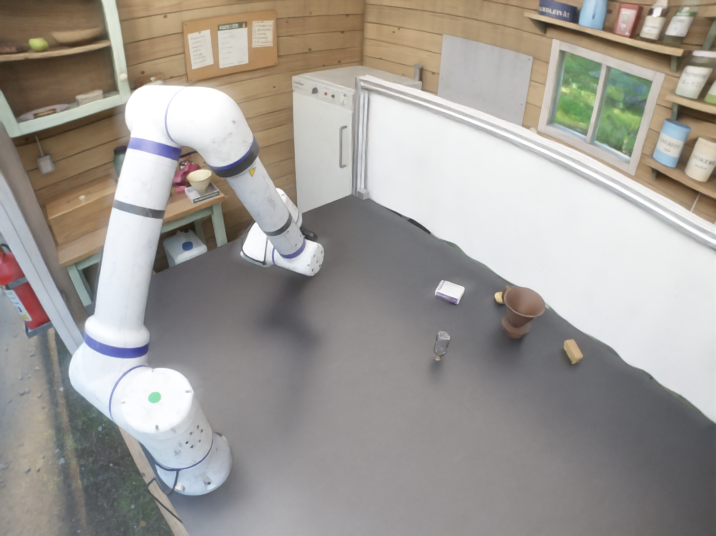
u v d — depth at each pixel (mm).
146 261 781
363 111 1687
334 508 822
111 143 1738
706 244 806
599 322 1224
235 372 1117
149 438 668
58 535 1269
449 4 1882
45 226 1664
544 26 1548
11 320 2155
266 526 772
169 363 1118
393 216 1801
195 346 1179
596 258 1157
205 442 781
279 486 858
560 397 1070
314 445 954
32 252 1383
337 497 845
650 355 1091
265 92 2210
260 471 885
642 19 1231
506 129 1187
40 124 1243
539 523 770
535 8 1548
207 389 1062
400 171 1710
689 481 818
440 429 1001
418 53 2195
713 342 903
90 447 1581
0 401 1699
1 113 1141
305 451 939
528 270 1410
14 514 1318
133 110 730
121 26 1477
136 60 1613
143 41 1586
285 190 2686
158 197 765
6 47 1121
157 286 1379
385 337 1251
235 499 818
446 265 1543
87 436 1624
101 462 1532
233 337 1220
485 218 1468
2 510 1329
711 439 909
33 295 1593
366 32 2409
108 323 751
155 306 1299
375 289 1422
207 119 681
